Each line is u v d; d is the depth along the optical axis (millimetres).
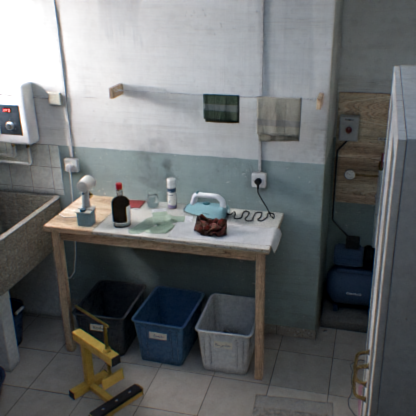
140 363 3627
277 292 3778
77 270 4087
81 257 4038
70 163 3728
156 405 3292
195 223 3298
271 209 3570
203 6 3214
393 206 1297
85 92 3569
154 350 3592
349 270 3930
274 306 3823
